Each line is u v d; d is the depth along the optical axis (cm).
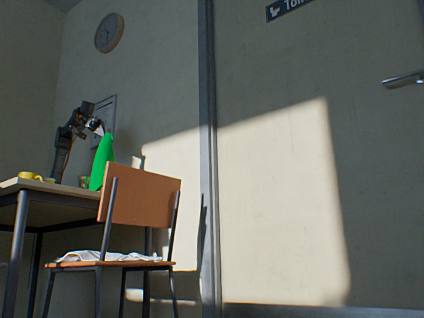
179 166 184.5
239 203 163.4
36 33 289.9
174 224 151.9
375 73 138.1
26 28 283.8
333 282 130.1
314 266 135.7
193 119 186.0
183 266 167.7
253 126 168.5
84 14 293.1
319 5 161.0
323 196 139.8
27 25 285.0
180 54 204.7
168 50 212.5
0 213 185.7
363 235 127.5
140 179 142.5
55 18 307.3
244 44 183.9
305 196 144.4
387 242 122.2
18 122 263.1
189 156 181.7
